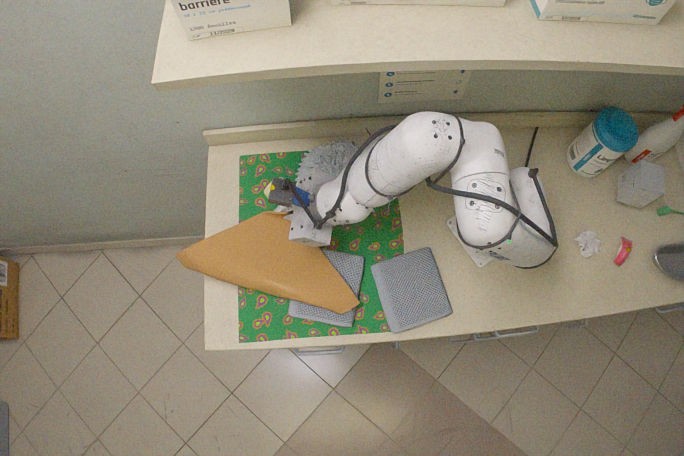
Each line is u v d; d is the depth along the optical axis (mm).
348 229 965
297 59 463
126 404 1675
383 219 971
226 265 881
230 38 475
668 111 993
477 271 932
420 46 467
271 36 474
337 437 1638
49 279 1844
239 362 1734
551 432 1618
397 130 541
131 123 925
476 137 533
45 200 1299
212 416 1665
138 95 827
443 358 1729
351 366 1726
